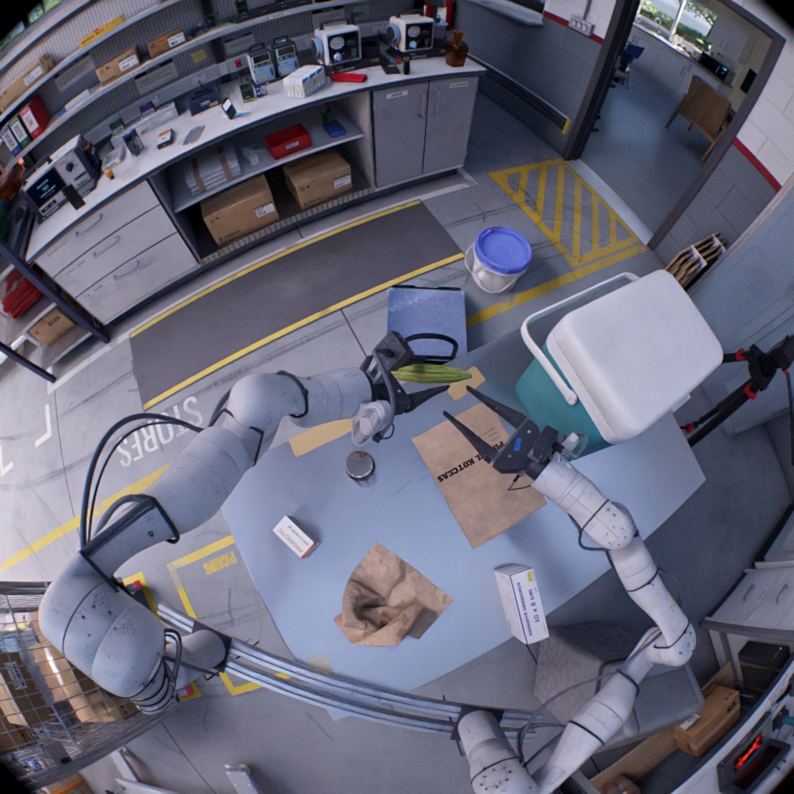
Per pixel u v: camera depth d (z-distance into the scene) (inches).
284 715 53.78
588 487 23.50
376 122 66.02
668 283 26.74
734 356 43.06
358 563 32.29
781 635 33.08
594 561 32.36
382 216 88.15
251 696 54.69
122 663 7.06
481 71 60.21
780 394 52.90
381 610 29.84
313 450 35.40
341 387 20.72
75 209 46.24
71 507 64.01
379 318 79.07
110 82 37.96
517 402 37.25
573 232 89.02
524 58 84.29
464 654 29.70
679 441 36.21
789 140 31.56
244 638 58.61
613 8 45.48
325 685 27.46
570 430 30.28
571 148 94.41
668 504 34.01
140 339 76.95
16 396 71.83
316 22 55.17
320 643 29.79
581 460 35.50
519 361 38.64
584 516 23.11
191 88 55.53
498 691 56.38
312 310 79.27
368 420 21.41
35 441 68.23
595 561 32.36
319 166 76.33
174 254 70.15
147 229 60.35
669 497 34.25
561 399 29.54
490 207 90.49
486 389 37.61
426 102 65.62
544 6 62.63
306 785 47.92
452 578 32.00
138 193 52.19
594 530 22.61
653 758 41.48
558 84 81.58
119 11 25.98
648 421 22.91
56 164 39.61
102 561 9.36
